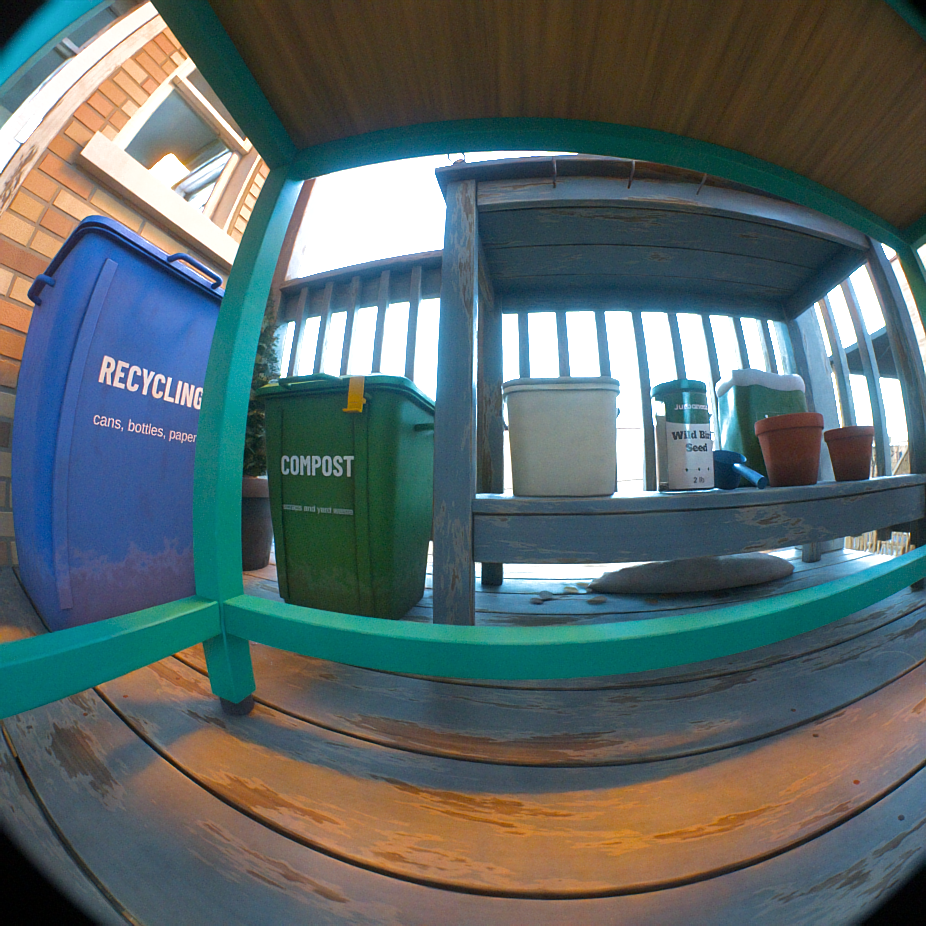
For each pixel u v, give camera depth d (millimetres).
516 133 306
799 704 206
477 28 190
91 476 302
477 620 605
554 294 940
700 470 495
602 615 602
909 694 112
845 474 462
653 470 919
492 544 463
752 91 189
